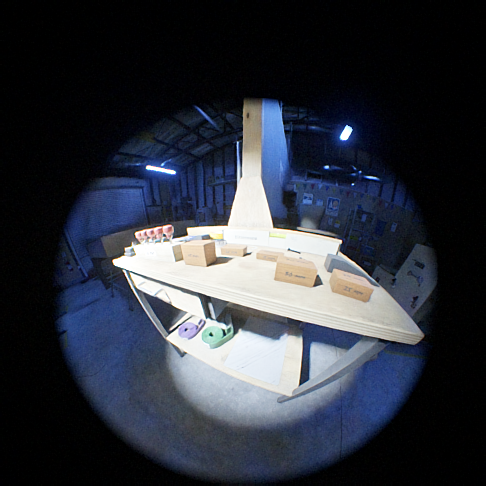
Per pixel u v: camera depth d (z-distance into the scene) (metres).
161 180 3.670
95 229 2.146
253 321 0.790
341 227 2.968
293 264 0.151
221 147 2.672
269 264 0.229
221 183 3.414
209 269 0.205
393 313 0.105
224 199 3.906
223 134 1.551
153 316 0.536
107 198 2.111
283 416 0.496
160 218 4.561
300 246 0.335
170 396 0.554
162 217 4.619
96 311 1.094
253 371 0.509
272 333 0.705
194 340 0.647
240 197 0.504
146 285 0.351
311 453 0.295
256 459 0.304
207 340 0.588
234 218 0.579
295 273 0.155
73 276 1.822
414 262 0.641
